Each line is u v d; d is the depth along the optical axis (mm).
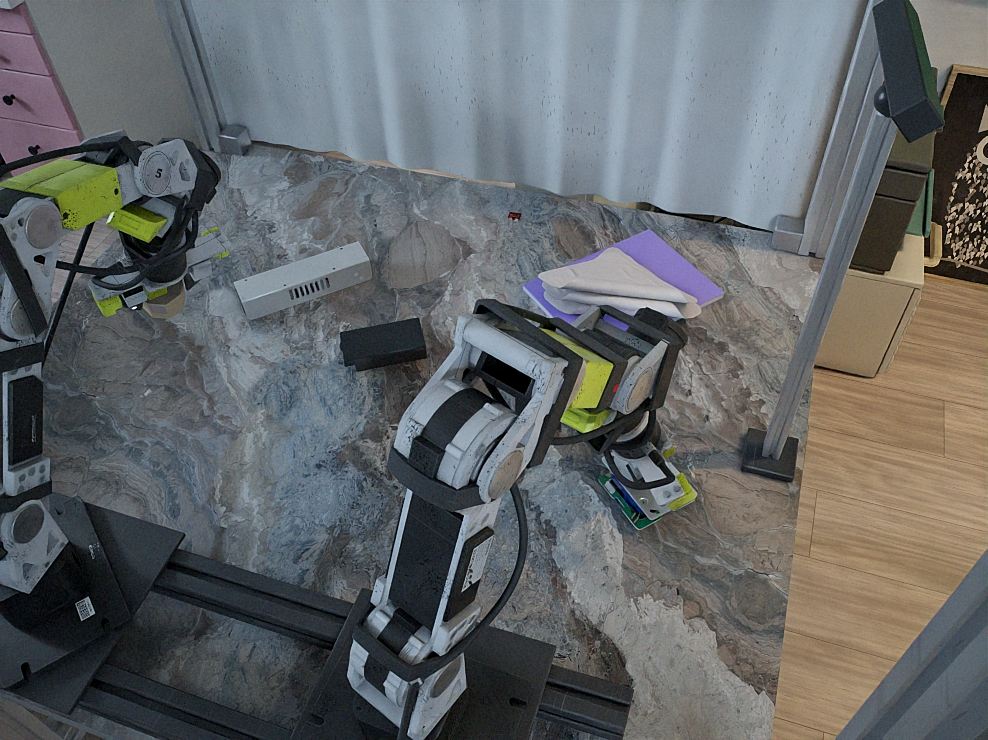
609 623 862
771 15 1058
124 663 848
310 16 1275
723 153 1220
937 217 2235
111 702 781
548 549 922
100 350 1150
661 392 742
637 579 894
